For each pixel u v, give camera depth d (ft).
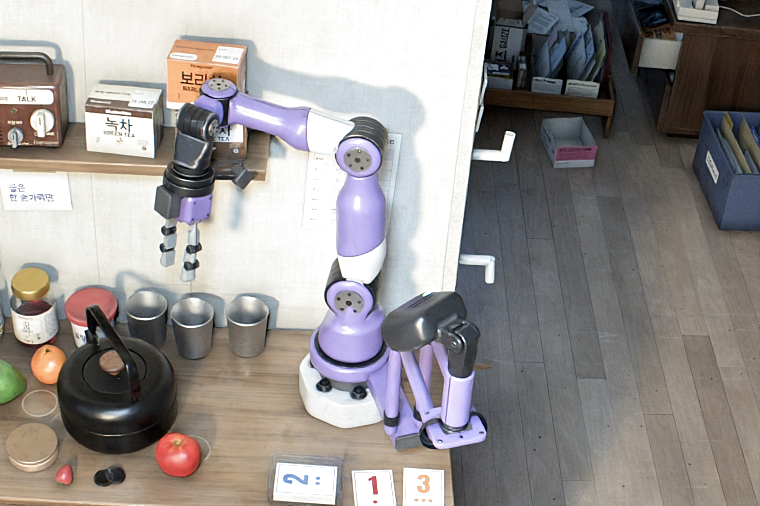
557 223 12.377
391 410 5.805
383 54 5.868
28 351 6.102
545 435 10.206
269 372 6.416
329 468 5.950
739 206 12.727
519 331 11.082
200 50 5.491
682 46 13.211
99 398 5.601
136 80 5.660
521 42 14.054
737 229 12.902
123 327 6.404
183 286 6.421
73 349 6.195
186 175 5.285
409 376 5.231
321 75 5.865
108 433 5.613
